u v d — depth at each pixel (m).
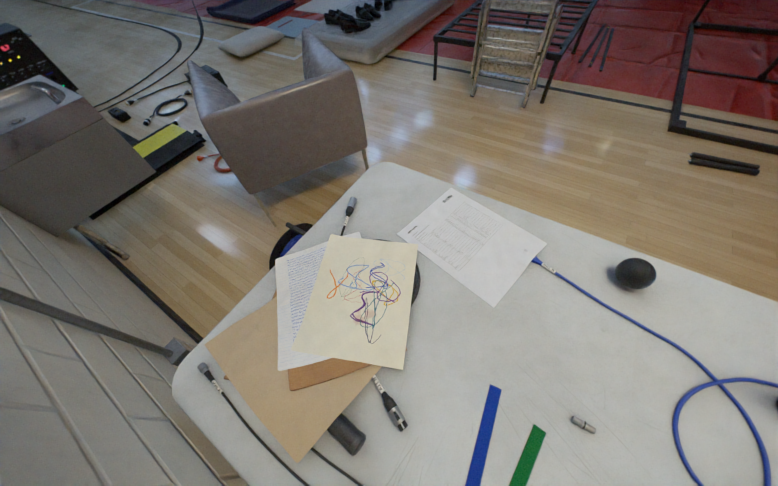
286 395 0.480
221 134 1.219
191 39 3.822
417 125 2.228
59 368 0.447
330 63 1.375
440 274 0.637
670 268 0.598
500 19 3.302
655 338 0.523
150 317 1.096
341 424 0.460
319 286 0.623
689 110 2.045
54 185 1.135
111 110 2.670
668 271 0.595
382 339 0.544
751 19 2.766
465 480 0.431
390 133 2.197
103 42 4.069
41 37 4.475
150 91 3.000
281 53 3.283
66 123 1.094
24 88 1.238
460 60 2.798
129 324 0.858
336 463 0.457
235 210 1.855
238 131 1.240
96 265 1.247
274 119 1.276
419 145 2.081
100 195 1.266
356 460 0.457
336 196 1.849
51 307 0.552
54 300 0.650
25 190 1.076
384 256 0.660
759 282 1.292
